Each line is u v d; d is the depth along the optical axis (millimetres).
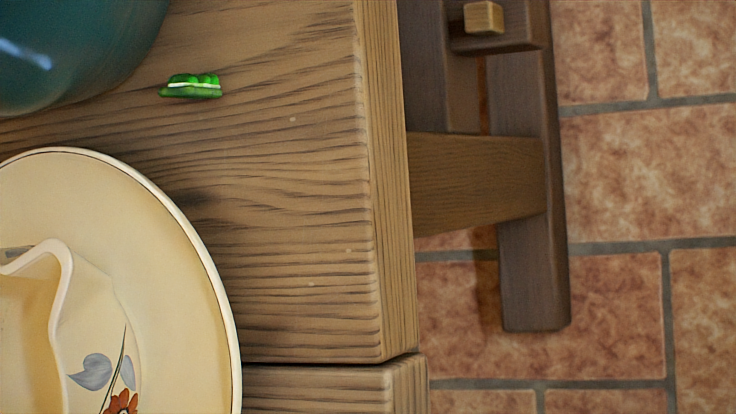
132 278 472
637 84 1129
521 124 1125
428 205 800
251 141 453
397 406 436
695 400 1117
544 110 1116
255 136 452
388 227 445
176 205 471
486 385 1221
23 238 500
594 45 1147
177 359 464
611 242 1152
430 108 868
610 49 1140
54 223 490
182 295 459
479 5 825
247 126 453
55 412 489
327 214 439
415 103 873
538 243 1123
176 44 467
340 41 433
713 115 1096
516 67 1124
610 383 1159
